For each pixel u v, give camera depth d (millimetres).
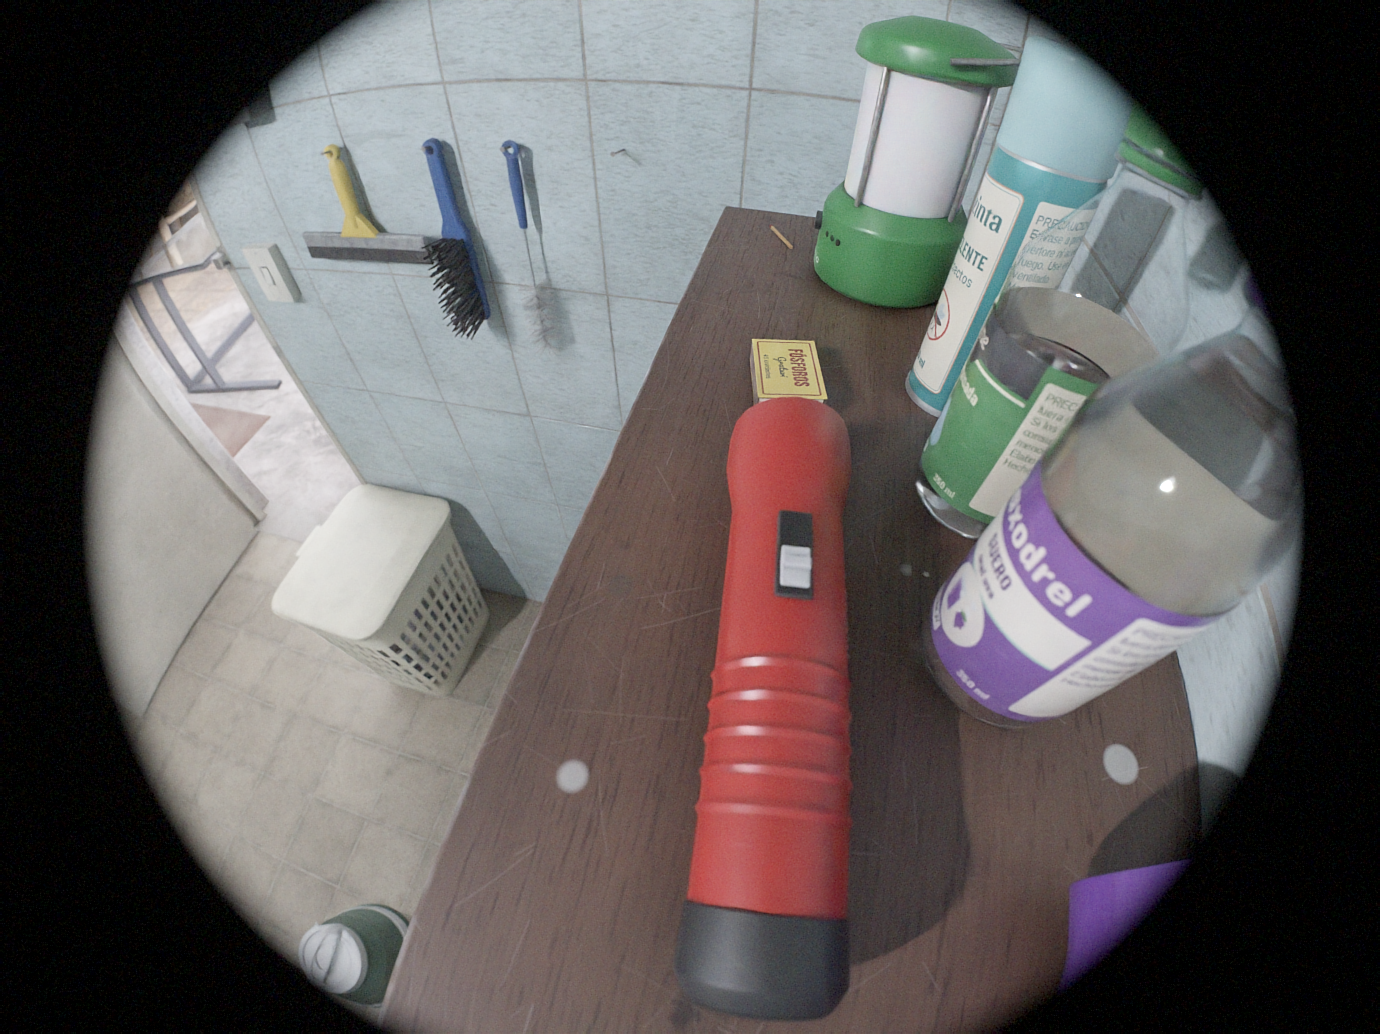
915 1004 131
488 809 164
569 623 206
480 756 175
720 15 502
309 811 1367
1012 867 154
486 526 1485
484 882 151
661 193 677
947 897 150
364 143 684
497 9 525
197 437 1649
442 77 600
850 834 162
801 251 403
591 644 201
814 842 125
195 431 1672
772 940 110
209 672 1599
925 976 136
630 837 161
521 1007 130
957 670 174
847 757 148
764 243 410
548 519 1381
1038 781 171
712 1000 107
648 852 158
